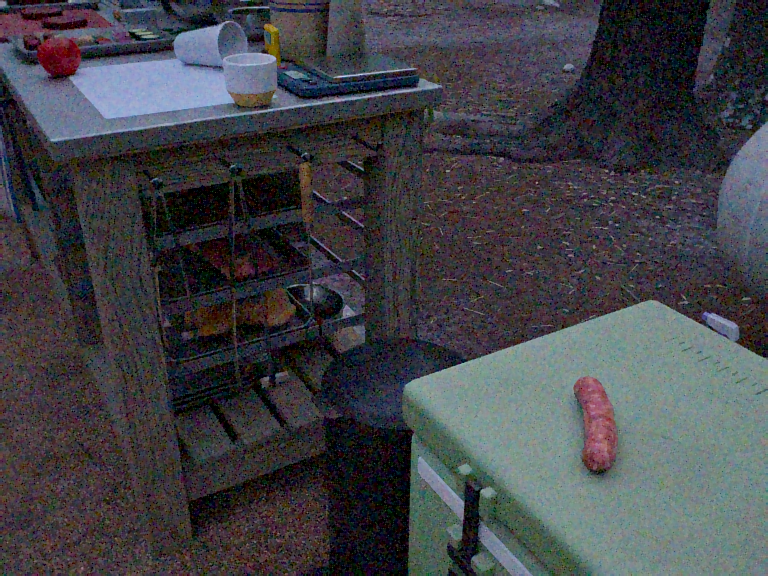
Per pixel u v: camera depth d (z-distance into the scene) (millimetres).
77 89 1397
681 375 869
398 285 1613
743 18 4407
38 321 2454
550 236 3059
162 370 1408
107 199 1226
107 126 1182
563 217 3229
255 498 1745
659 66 3745
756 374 871
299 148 1376
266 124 1280
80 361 2247
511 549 738
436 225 3151
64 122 1201
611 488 705
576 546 649
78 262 1822
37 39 1699
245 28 1802
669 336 944
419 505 891
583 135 3923
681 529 660
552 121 4115
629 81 3794
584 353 909
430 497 860
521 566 721
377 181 1512
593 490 703
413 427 856
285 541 1631
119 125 1187
